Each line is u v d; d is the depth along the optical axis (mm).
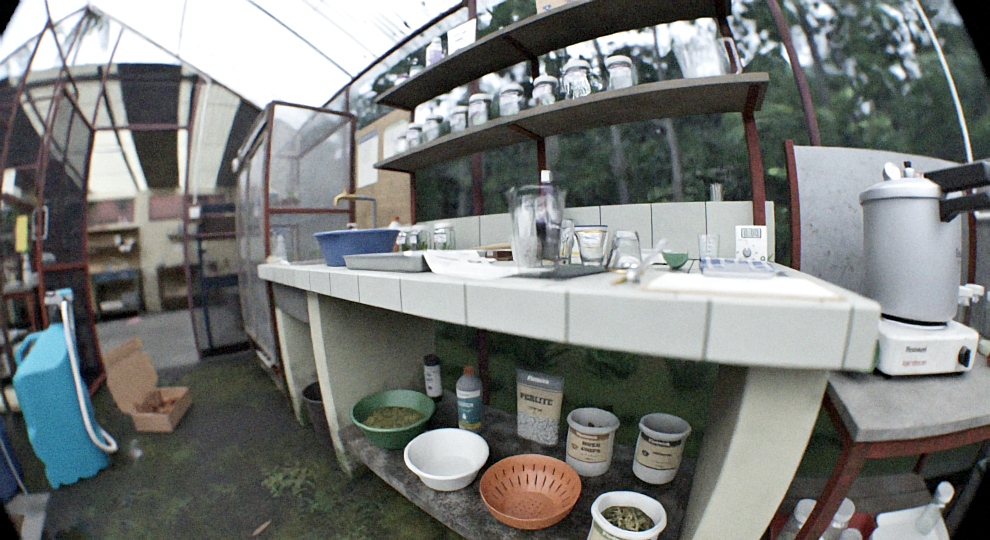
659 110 653
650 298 286
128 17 878
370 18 1394
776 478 233
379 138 1544
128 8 788
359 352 1087
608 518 461
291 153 2462
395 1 1274
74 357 503
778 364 205
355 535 733
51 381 352
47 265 562
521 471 747
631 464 772
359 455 898
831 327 169
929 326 144
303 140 2578
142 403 1015
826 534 260
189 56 1575
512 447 930
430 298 487
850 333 155
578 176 1026
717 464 330
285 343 1323
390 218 1520
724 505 275
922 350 138
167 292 4081
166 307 4056
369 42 1581
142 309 3628
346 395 1038
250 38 1494
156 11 972
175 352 2108
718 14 515
